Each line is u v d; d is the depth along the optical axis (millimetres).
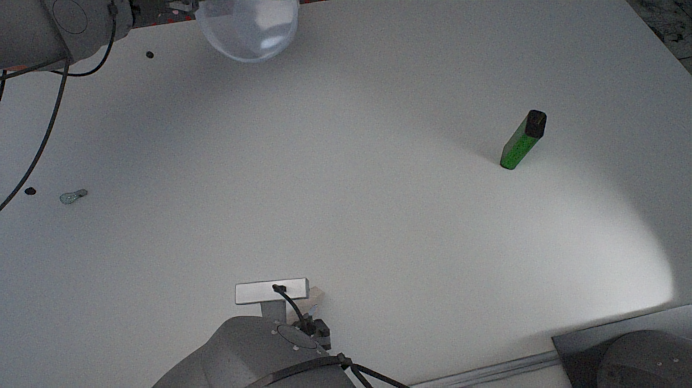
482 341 601
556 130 799
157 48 937
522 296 634
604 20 965
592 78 869
